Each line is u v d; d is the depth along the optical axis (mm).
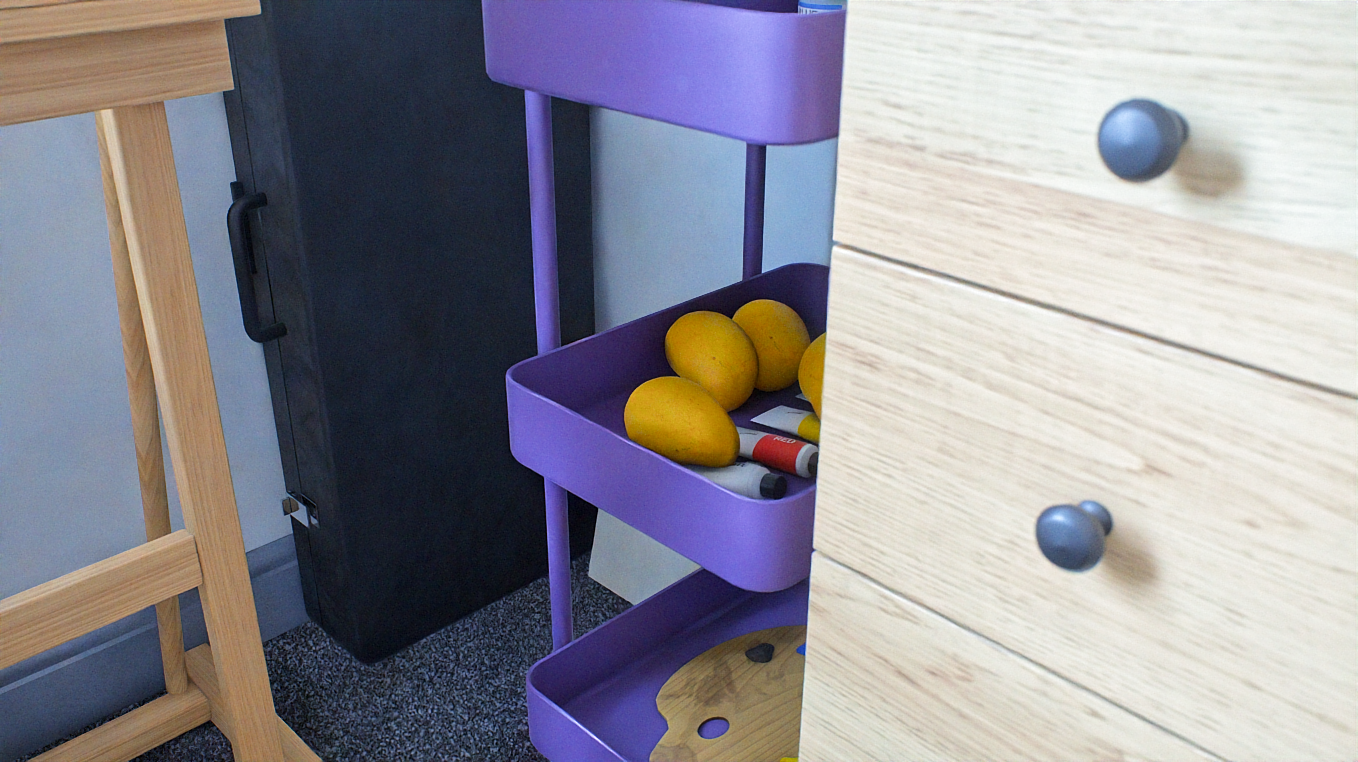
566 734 1044
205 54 838
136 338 999
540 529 1505
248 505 1360
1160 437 520
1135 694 571
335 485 1256
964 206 557
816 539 700
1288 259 458
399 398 1281
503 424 1402
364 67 1128
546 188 934
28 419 1151
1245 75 449
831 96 670
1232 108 456
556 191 1349
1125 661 569
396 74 1155
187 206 1199
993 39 520
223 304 1261
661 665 1206
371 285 1210
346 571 1304
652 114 725
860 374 636
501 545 1463
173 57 823
